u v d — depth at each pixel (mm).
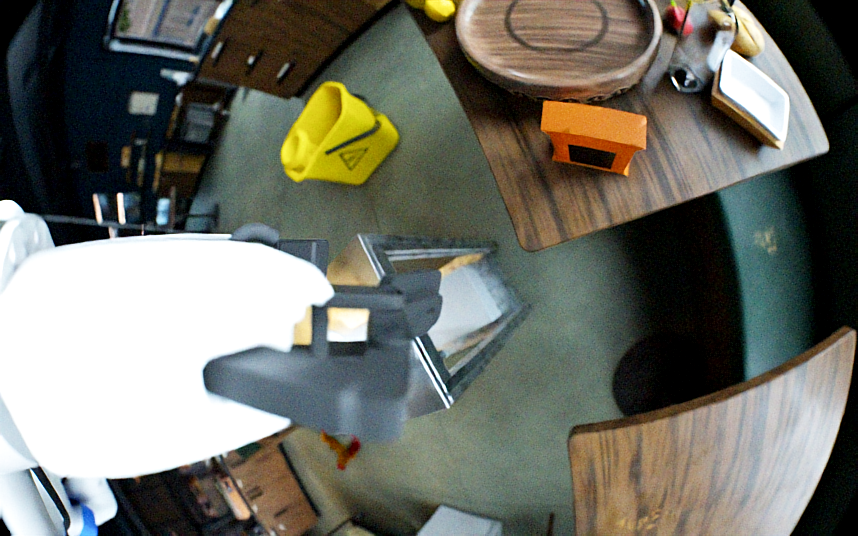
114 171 2449
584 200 297
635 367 827
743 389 182
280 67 1321
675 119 203
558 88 230
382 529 2001
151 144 2644
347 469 2058
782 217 223
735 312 355
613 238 853
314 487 2639
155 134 2531
